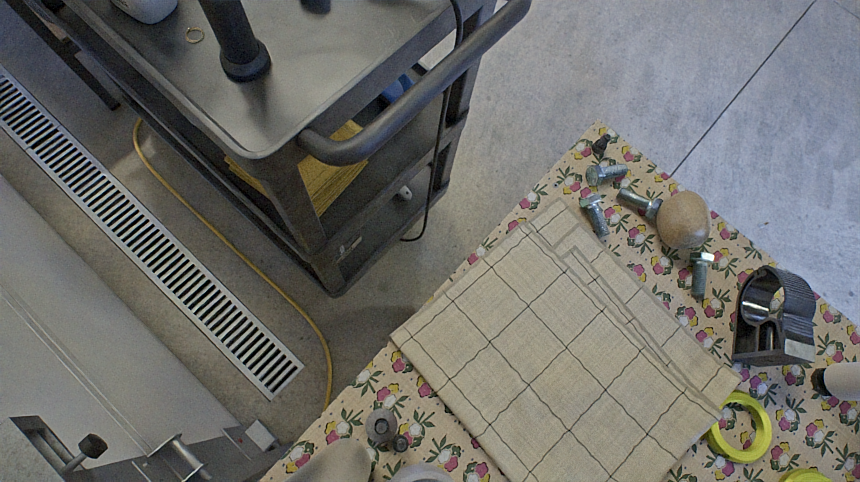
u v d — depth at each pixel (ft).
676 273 1.428
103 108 4.534
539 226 1.428
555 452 1.236
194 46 1.739
